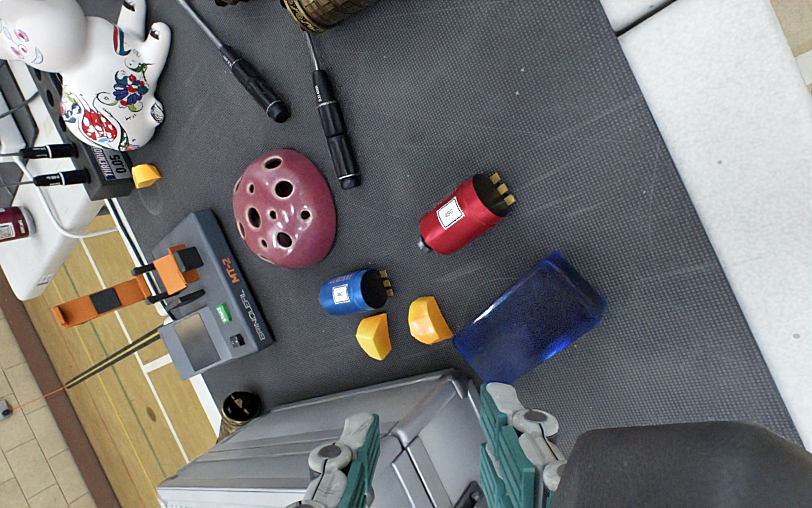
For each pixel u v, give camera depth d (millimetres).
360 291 350
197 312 510
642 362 272
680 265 245
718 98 218
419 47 298
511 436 140
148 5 460
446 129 304
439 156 313
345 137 347
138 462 3475
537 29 253
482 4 267
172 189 538
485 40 272
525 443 135
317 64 342
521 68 264
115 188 566
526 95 267
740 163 221
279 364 511
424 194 330
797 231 216
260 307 500
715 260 235
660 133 235
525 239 294
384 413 329
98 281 2851
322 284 386
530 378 322
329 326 439
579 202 267
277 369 517
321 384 475
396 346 392
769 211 220
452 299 342
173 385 2625
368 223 370
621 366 281
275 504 283
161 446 3057
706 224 236
